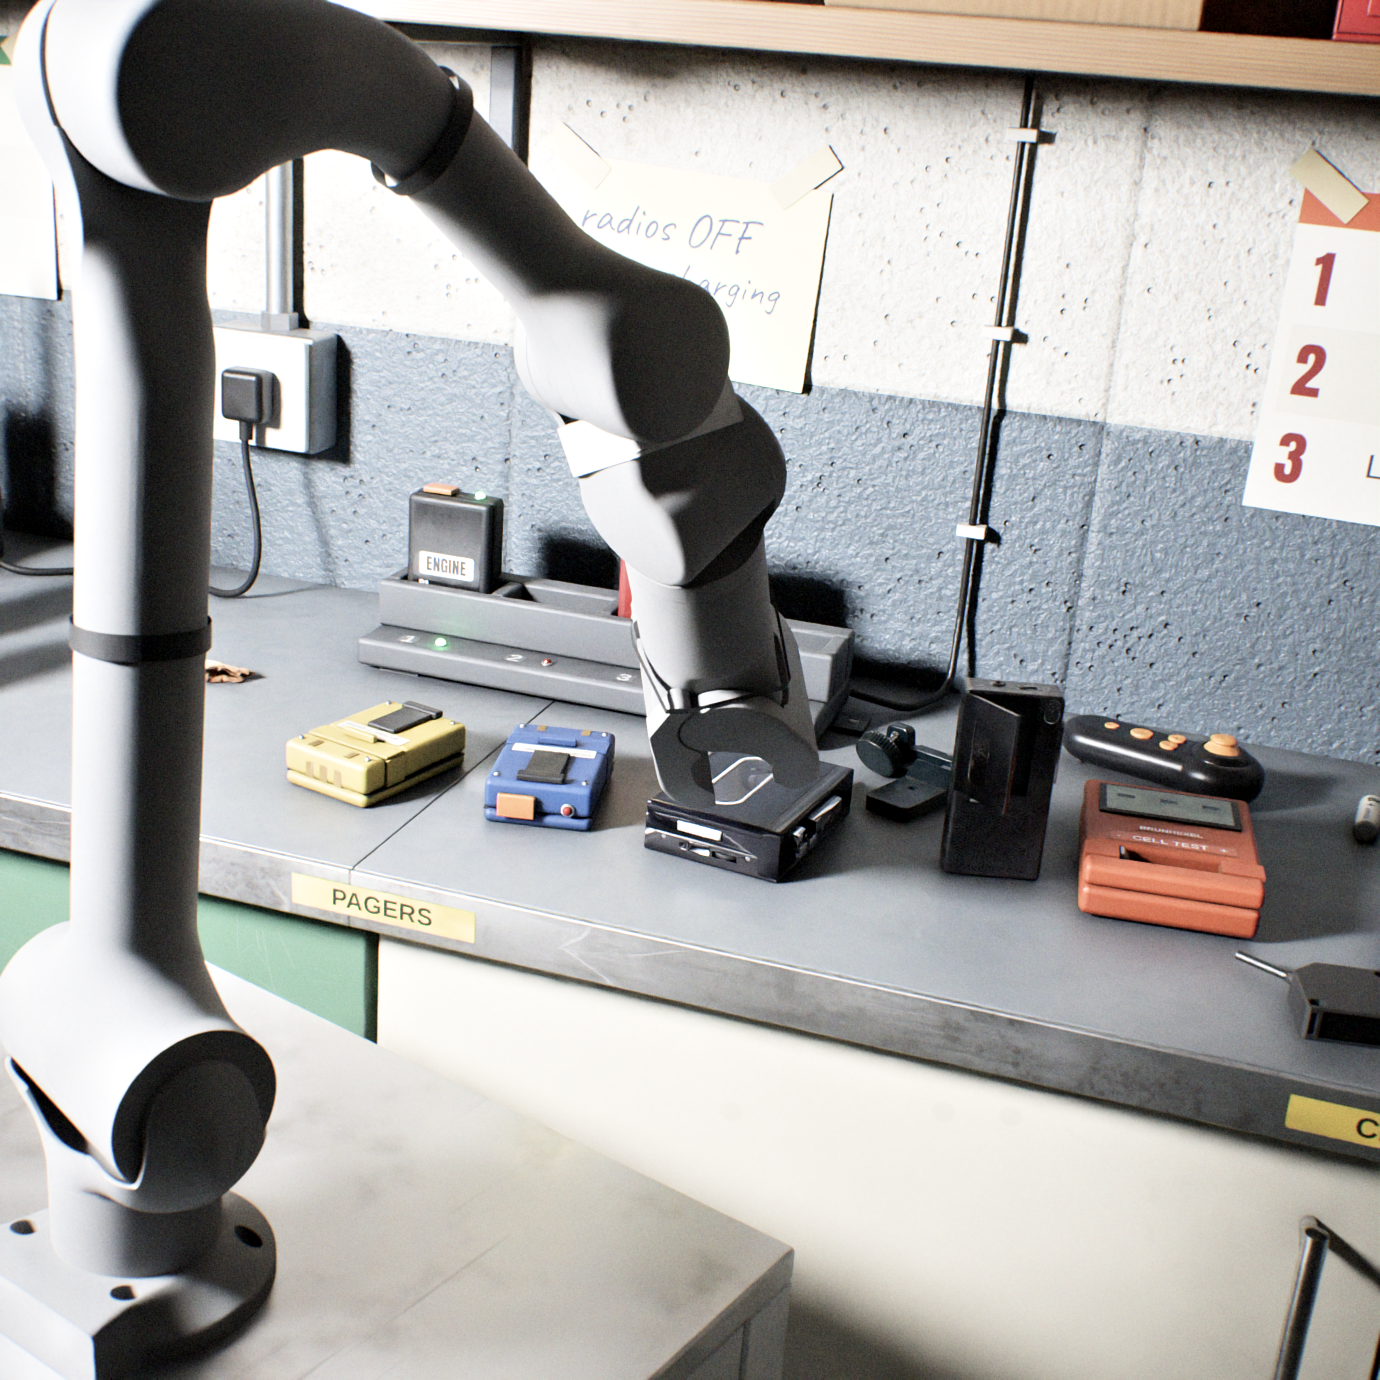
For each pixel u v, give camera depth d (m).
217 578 1.466
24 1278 0.675
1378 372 1.175
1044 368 1.245
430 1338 0.701
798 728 0.914
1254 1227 0.913
